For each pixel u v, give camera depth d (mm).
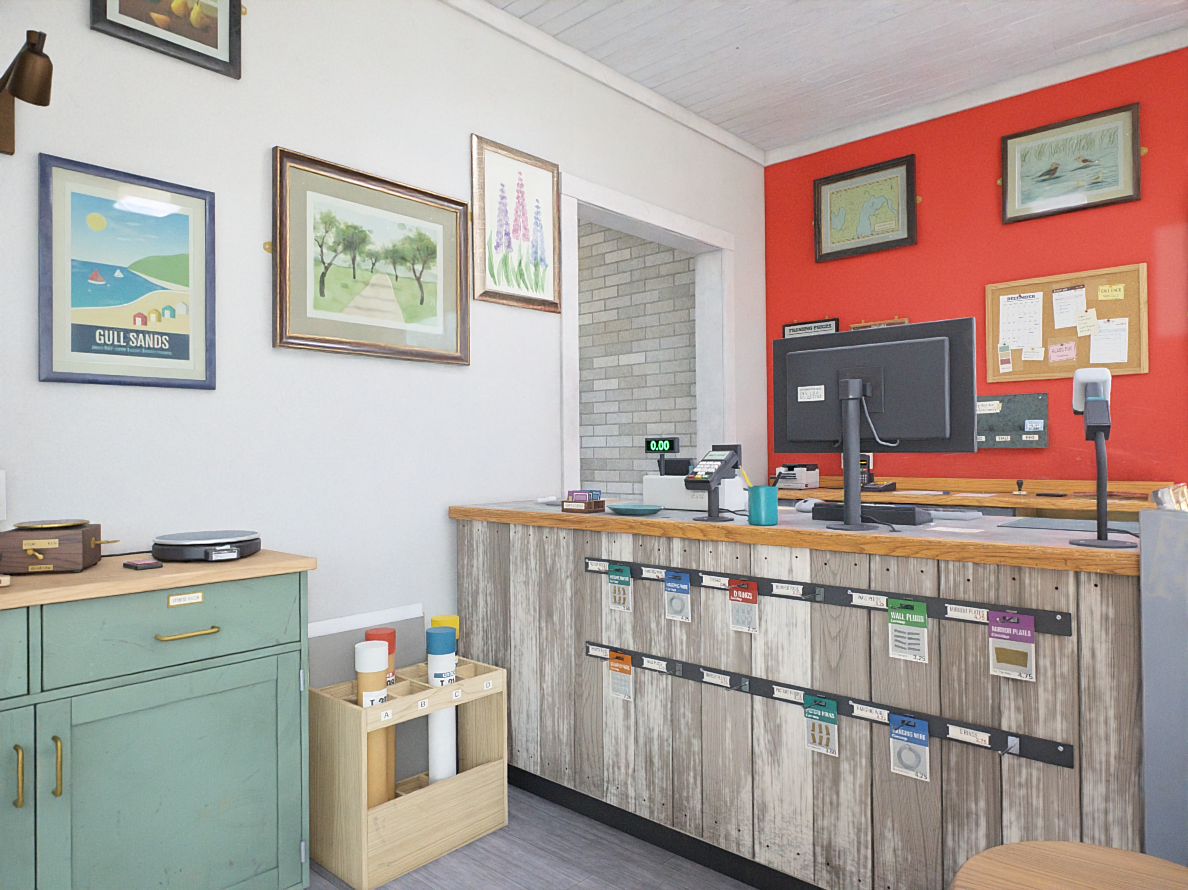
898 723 1654
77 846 1501
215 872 1689
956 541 1568
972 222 3599
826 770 1778
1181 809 923
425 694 2101
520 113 2981
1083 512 3282
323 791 2086
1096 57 3255
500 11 2889
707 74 3408
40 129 1844
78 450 1892
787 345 2021
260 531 2218
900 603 1660
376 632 2204
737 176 4123
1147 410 3151
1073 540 1497
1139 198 3153
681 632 2052
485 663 2592
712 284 4034
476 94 2822
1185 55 3069
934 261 3713
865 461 3730
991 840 1546
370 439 2483
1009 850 884
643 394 4905
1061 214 3357
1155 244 3134
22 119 1818
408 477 2587
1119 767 1405
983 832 1556
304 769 1836
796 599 1823
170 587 1608
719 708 1974
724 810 1964
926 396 1765
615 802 2205
